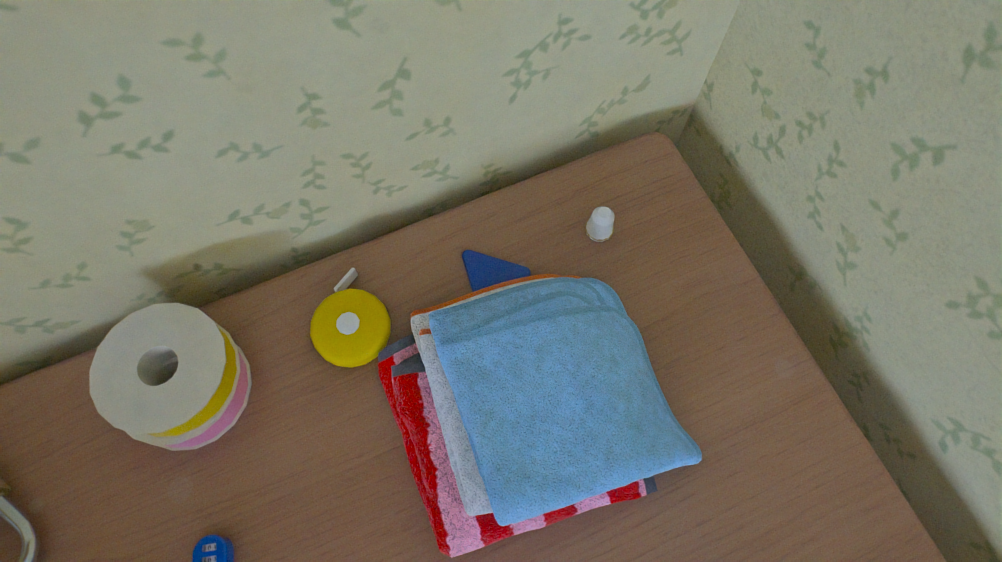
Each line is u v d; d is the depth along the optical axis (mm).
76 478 367
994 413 333
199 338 352
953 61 280
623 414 347
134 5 236
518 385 352
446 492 342
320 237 428
